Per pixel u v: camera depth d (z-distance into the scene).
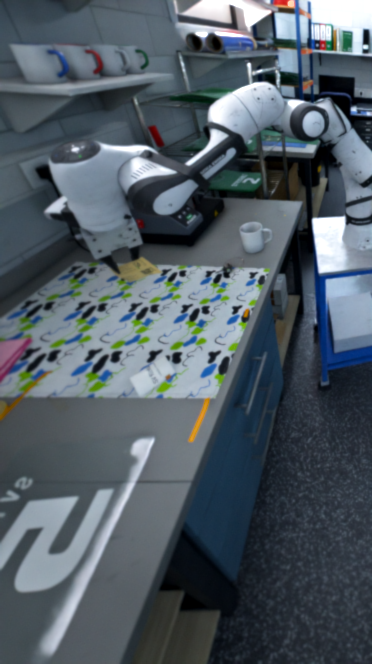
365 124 3.972
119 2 1.199
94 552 0.444
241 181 1.689
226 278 0.967
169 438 0.576
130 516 0.480
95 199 0.541
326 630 0.847
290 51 4.049
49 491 0.498
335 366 1.348
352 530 1.026
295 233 1.507
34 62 0.754
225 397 0.650
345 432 1.286
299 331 1.719
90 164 0.505
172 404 0.629
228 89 1.542
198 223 1.123
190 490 0.518
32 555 0.437
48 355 0.701
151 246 1.085
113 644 0.379
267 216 1.328
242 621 0.851
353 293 2.015
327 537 1.008
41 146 0.903
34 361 0.687
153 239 1.068
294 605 0.881
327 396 1.412
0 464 0.525
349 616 0.871
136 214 1.012
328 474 1.156
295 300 1.700
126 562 0.438
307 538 1.002
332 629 0.850
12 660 0.365
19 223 0.880
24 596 0.406
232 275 0.981
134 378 0.652
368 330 1.396
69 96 0.811
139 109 1.281
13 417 0.588
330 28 3.747
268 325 1.003
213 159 0.614
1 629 0.383
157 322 0.802
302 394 1.412
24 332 0.749
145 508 0.489
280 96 0.730
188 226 1.061
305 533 1.012
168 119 1.541
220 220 1.271
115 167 0.556
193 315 0.830
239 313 0.848
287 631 0.841
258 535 1.000
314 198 2.841
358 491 1.118
